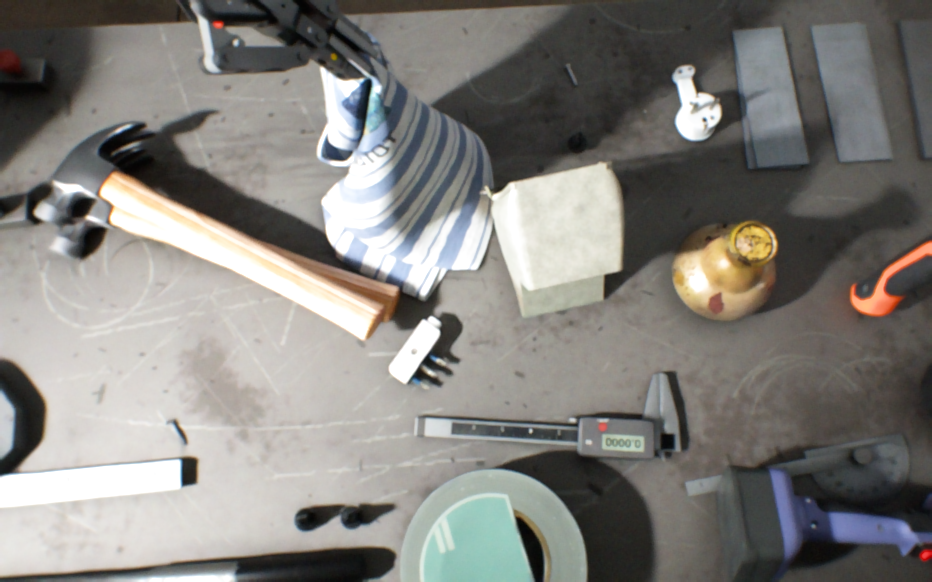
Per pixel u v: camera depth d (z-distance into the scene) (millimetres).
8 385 694
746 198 734
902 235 722
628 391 687
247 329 707
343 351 701
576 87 767
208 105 768
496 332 703
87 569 654
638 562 649
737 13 787
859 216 727
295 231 732
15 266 727
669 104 761
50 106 770
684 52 776
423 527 612
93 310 714
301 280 667
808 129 751
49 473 664
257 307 713
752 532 576
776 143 744
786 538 572
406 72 774
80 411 690
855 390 684
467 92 767
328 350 701
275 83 773
